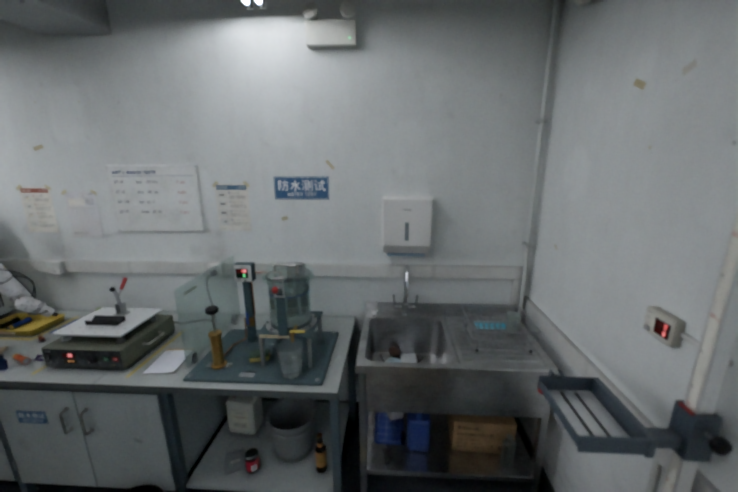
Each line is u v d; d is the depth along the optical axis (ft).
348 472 6.369
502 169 6.218
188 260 7.052
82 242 7.091
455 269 6.673
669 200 3.339
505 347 5.637
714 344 2.544
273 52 5.945
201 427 6.326
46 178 6.780
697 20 3.050
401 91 5.983
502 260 6.654
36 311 5.815
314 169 6.420
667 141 3.371
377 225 6.624
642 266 3.690
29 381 5.037
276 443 5.972
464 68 5.830
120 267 7.095
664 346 3.382
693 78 3.085
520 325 6.340
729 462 2.723
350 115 6.135
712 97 2.900
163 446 5.359
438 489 6.033
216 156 6.467
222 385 4.925
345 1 5.476
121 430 5.327
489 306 6.269
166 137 6.432
